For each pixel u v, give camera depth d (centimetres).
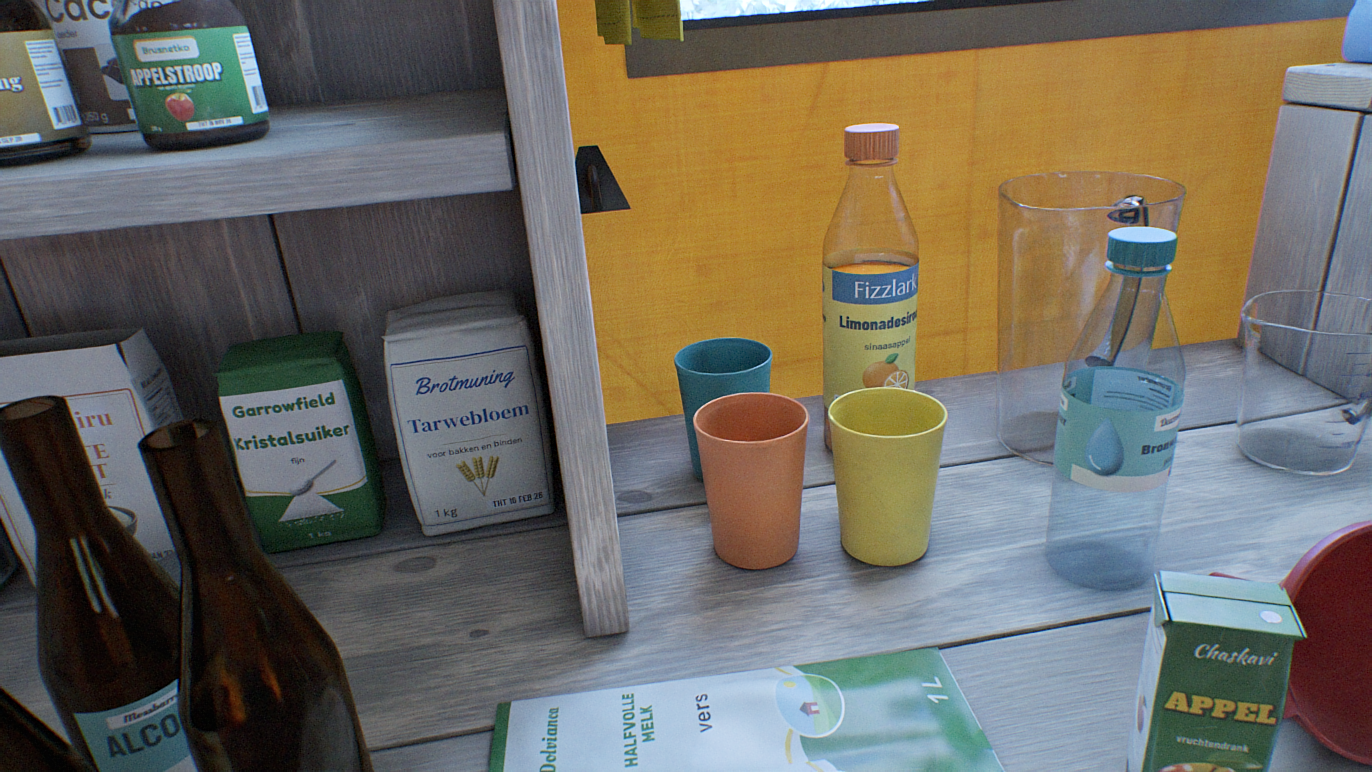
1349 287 74.2
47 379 57.1
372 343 73.1
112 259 67.2
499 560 62.5
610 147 77.0
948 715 45.8
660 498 68.6
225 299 69.7
